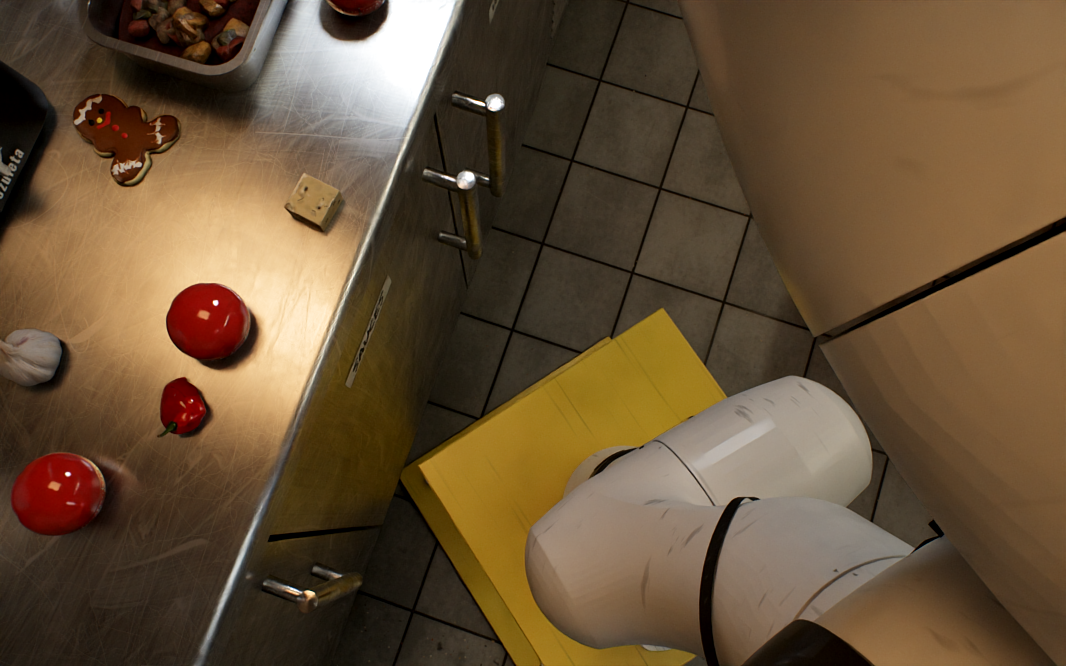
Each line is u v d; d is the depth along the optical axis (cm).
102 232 74.8
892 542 37.6
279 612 89.7
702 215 169.1
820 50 13.1
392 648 153.6
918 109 12.8
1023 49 11.9
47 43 78.4
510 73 118.9
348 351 81.4
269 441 71.0
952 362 13.9
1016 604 15.8
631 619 48.1
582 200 170.1
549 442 89.7
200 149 76.3
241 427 71.3
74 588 68.9
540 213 169.6
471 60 92.0
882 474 158.7
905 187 13.5
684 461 51.8
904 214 13.7
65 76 77.8
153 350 72.7
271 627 88.4
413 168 80.2
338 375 80.7
